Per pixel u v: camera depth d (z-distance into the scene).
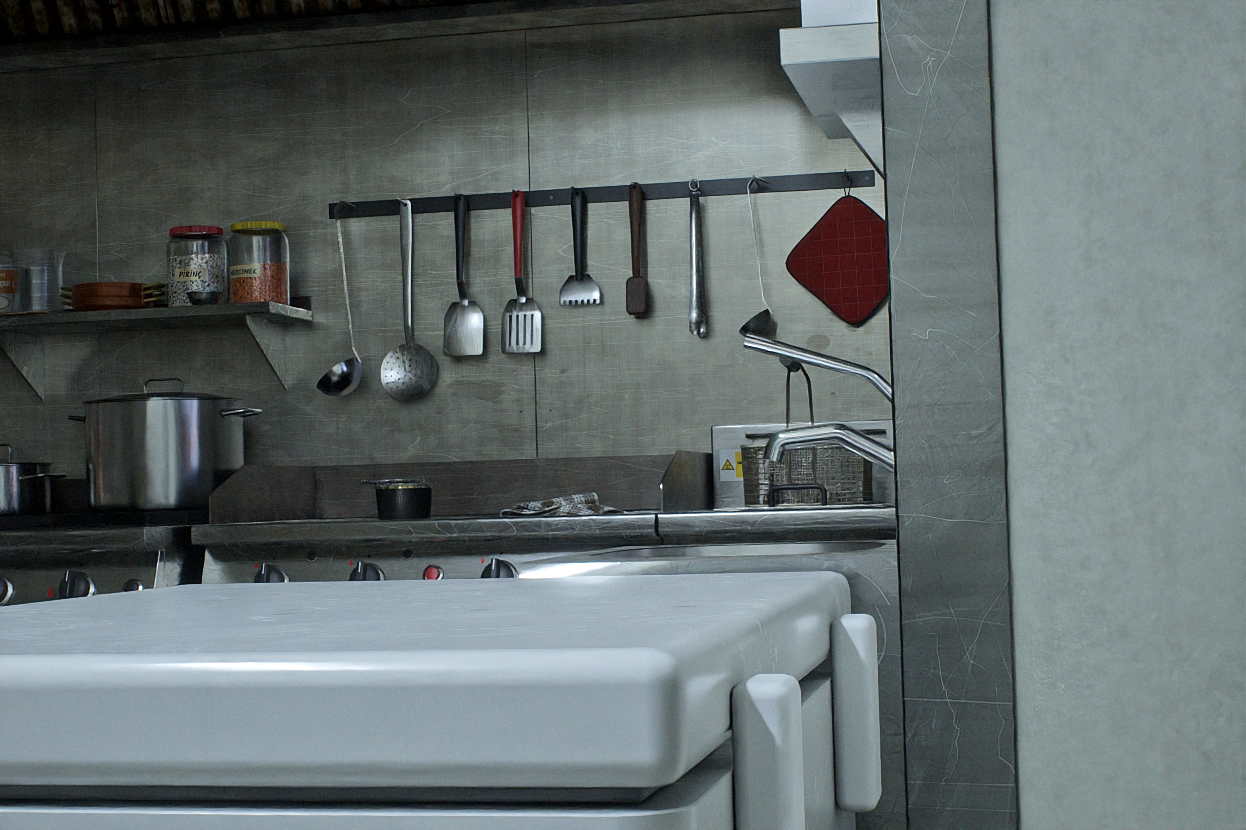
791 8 3.894
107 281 4.163
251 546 3.386
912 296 0.765
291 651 0.847
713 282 3.902
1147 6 0.752
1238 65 0.744
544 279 3.971
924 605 0.760
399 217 4.037
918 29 0.767
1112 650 0.747
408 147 4.037
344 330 4.053
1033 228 0.758
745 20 3.905
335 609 1.169
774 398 3.870
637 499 3.845
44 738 0.851
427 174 4.027
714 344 3.898
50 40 4.099
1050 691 0.751
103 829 0.844
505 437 3.977
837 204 3.823
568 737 0.804
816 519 3.182
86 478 3.815
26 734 0.853
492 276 3.993
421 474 3.935
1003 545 0.755
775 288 3.877
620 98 3.951
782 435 1.767
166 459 3.726
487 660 0.817
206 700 0.837
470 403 3.994
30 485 3.901
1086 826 0.747
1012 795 0.751
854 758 1.336
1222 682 0.739
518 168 3.989
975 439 0.758
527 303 3.946
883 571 1.555
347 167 4.063
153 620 1.107
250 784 0.838
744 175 3.896
